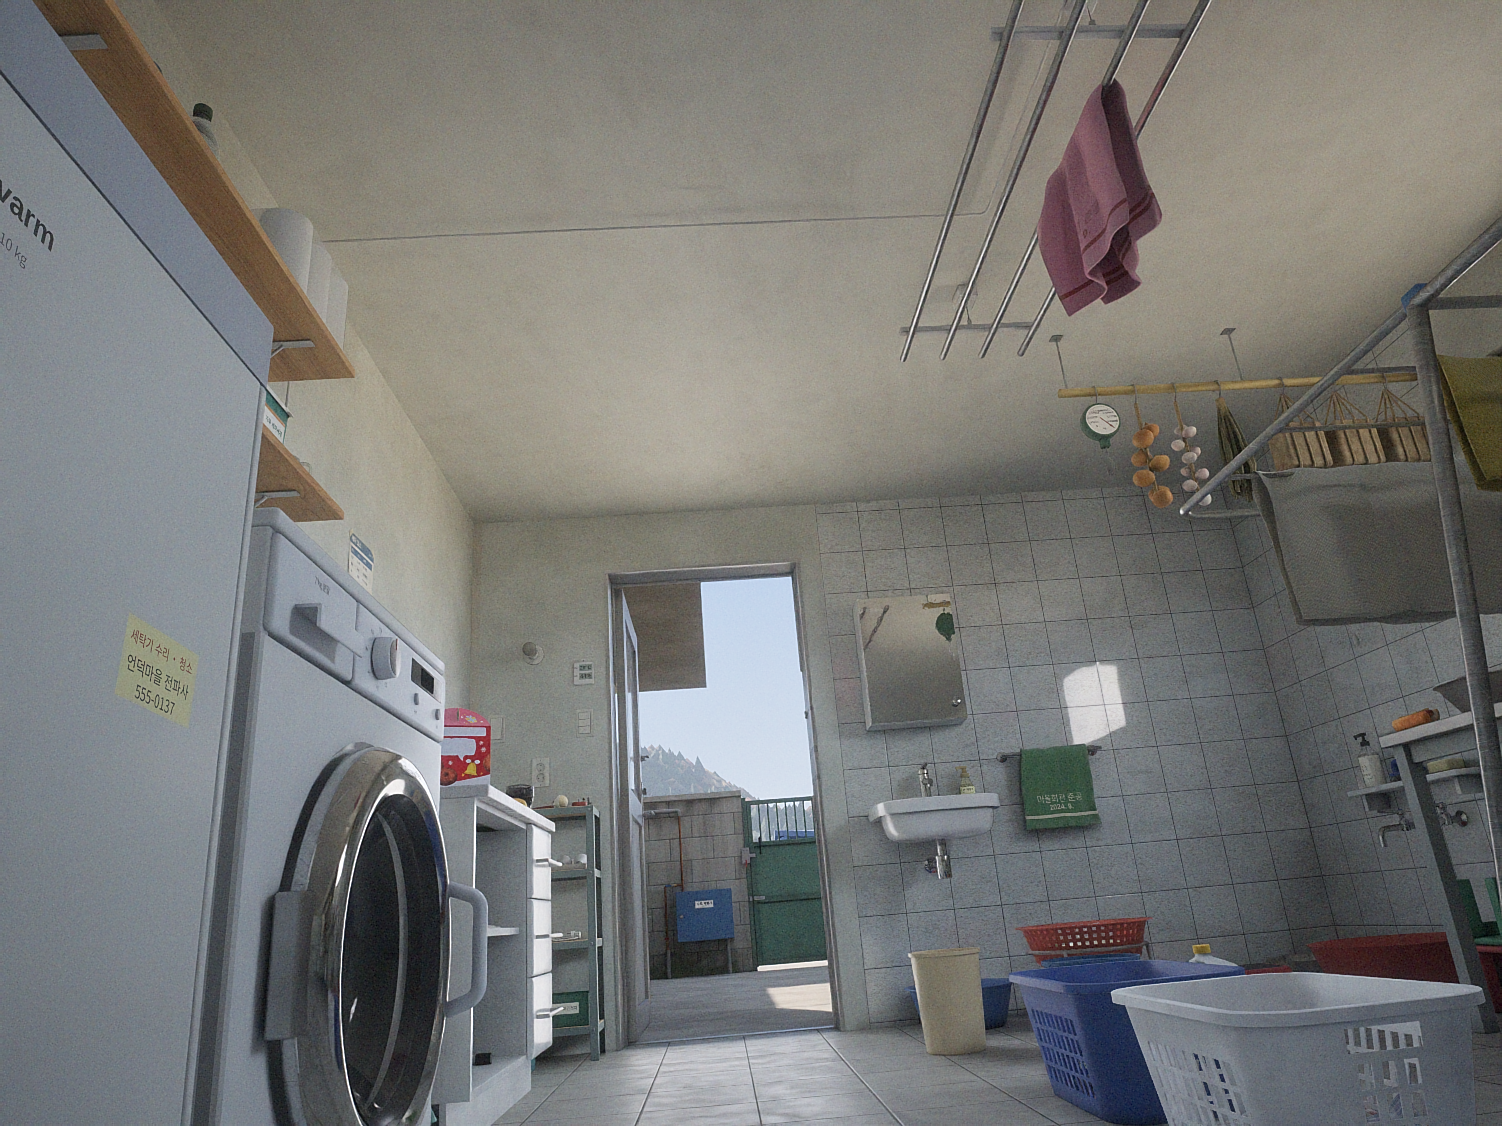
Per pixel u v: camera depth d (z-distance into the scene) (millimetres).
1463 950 2577
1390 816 3661
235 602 711
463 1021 2141
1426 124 2539
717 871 8982
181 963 604
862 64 2234
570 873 3766
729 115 2348
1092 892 4050
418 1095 1088
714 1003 5626
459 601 4181
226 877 800
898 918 3990
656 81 2235
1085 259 2174
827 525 4593
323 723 997
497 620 4378
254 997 809
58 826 498
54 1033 483
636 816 4693
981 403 3815
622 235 2729
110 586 556
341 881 901
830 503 4634
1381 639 3660
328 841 913
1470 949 2578
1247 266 3086
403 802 1133
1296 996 1781
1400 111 2489
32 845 477
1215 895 4061
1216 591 4541
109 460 563
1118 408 3942
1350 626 3835
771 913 8884
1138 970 2441
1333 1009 1300
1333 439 3274
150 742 587
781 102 2323
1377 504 1186
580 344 3220
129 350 589
